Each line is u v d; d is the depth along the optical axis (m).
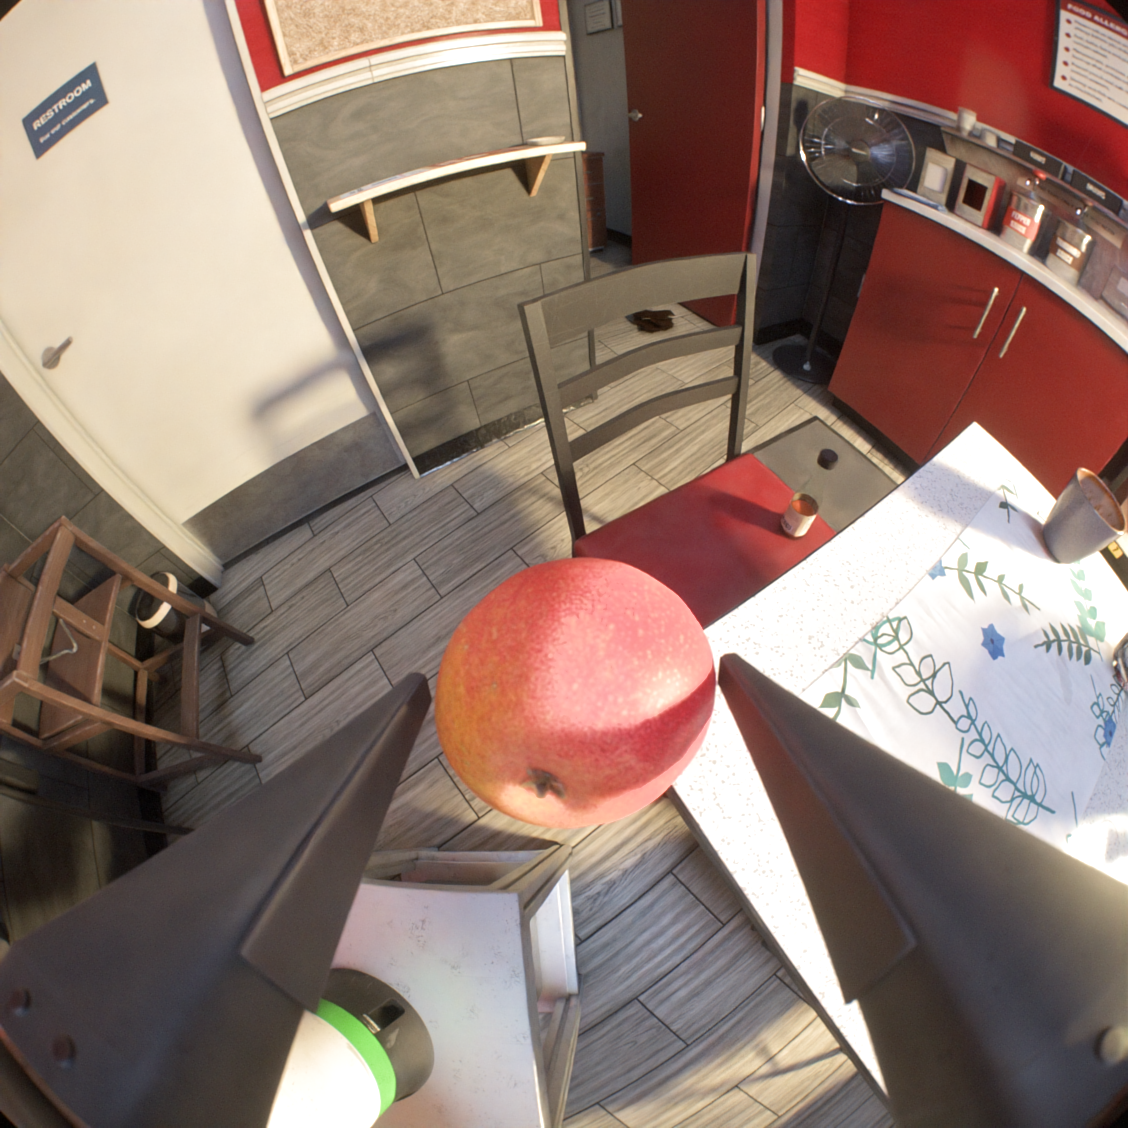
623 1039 0.570
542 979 0.571
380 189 0.631
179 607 0.922
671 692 0.084
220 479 1.132
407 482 1.470
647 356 0.561
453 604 1.187
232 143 0.497
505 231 0.965
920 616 0.274
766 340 1.779
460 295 1.060
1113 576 0.248
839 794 0.051
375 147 0.644
